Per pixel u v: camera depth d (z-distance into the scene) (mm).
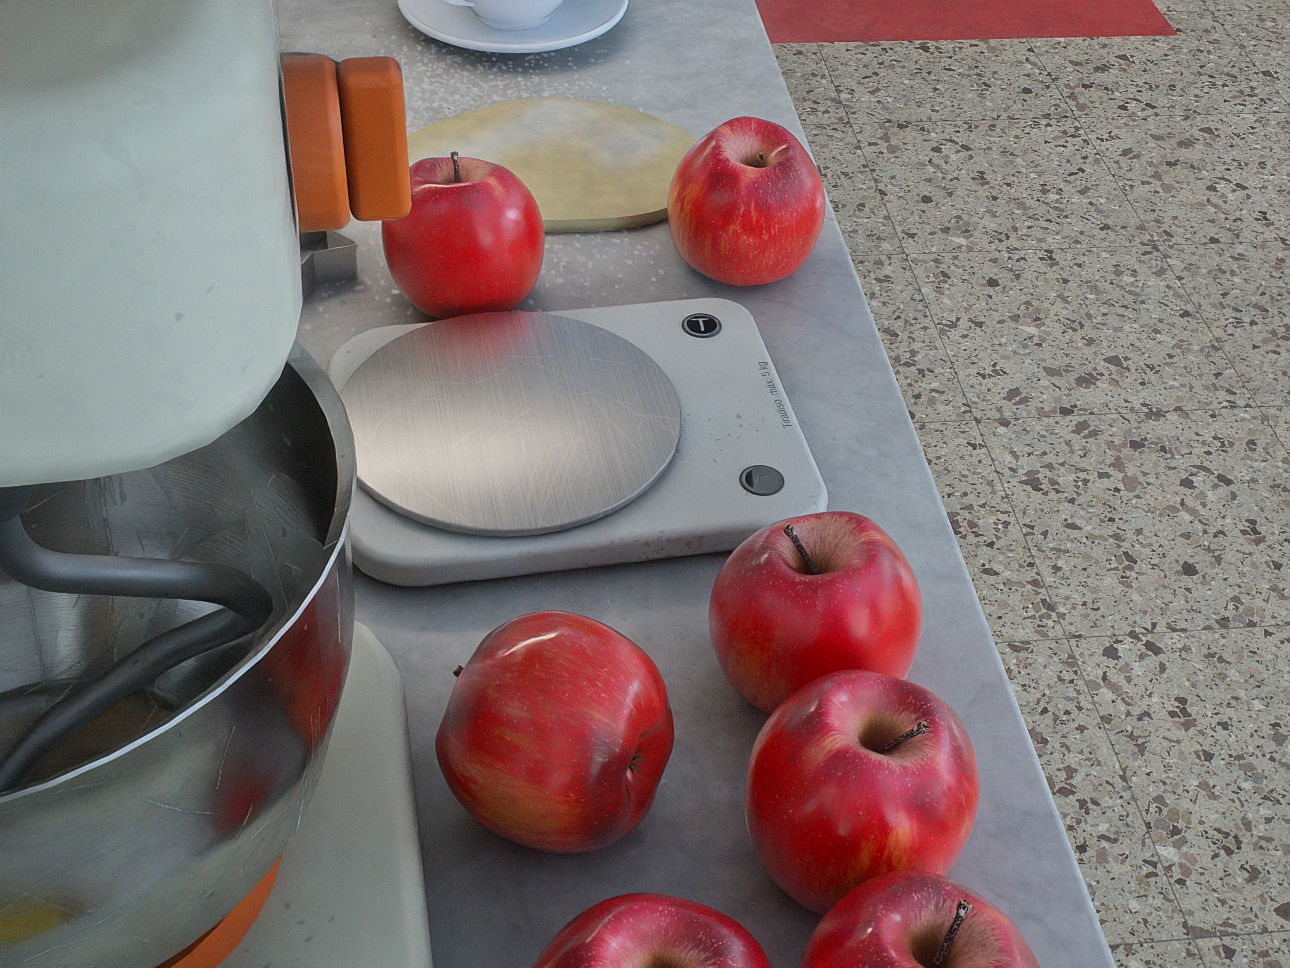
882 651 564
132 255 297
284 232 336
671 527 651
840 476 709
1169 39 3055
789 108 954
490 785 516
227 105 303
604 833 521
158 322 309
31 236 287
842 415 740
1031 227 2544
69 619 531
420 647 625
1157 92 2895
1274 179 2681
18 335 299
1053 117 2812
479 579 645
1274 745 1772
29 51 293
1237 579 1965
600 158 886
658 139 905
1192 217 2583
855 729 517
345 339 770
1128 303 2397
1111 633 1890
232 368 329
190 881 394
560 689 513
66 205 285
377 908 488
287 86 341
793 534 576
